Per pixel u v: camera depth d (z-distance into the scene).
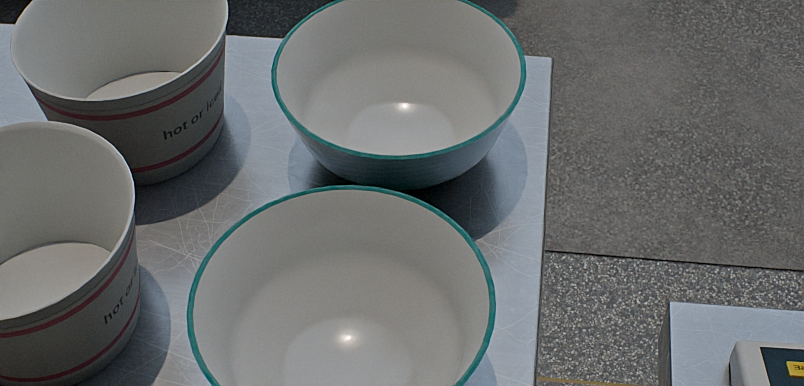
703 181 1.707
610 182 1.709
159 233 0.544
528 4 2.017
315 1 2.033
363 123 0.585
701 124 1.794
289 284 0.495
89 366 0.477
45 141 0.498
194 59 0.609
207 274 0.457
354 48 0.590
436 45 0.591
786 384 0.655
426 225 0.479
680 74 1.880
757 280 1.570
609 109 1.822
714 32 1.957
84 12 0.586
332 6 0.574
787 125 1.790
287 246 0.490
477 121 0.570
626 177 1.716
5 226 0.520
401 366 0.481
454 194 0.559
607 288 1.568
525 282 0.520
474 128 0.568
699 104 1.827
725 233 1.633
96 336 0.464
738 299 1.548
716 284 1.567
